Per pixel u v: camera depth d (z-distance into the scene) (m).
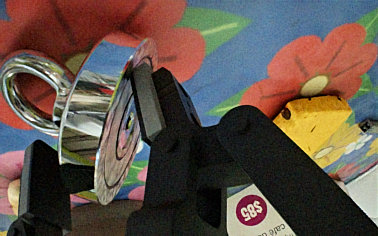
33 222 0.098
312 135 0.255
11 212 0.256
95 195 0.109
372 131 0.333
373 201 0.518
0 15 0.109
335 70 0.219
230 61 0.180
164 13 0.139
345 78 0.233
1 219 0.264
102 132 0.097
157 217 0.063
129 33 0.119
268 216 0.350
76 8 0.122
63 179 0.107
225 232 0.084
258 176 0.063
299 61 0.198
